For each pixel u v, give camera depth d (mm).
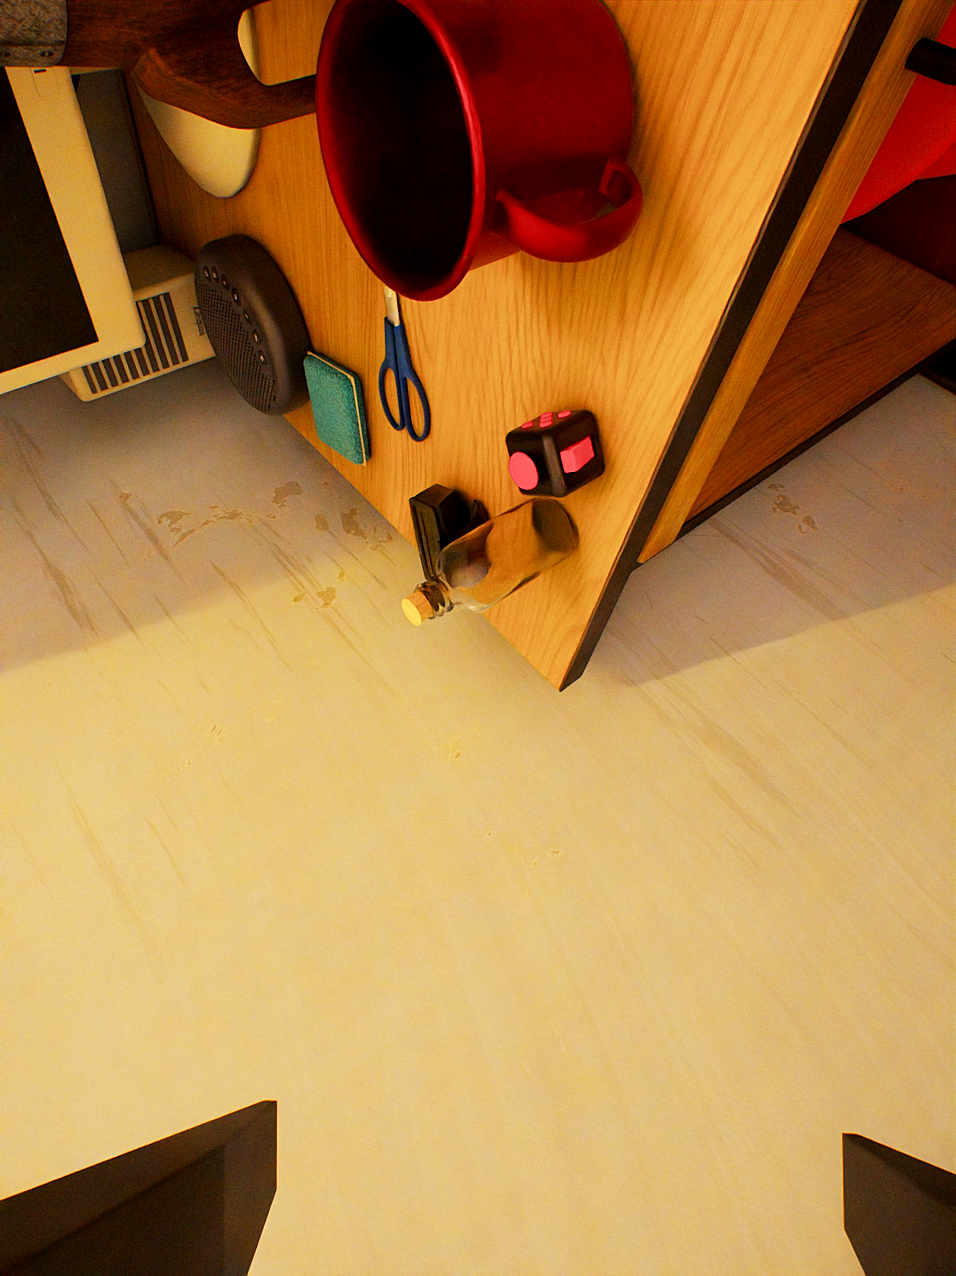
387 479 521
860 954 427
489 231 231
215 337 556
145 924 401
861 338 720
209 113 264
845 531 638
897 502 668
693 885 442
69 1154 340
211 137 442
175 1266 59
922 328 742
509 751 483
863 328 731
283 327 488
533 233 221
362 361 466
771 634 562
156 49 237
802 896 444
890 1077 391
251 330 498
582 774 478
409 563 571
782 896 443
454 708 498
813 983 415
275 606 534
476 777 470
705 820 467
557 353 328
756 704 523
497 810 458
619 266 280
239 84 254
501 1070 376
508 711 501
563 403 341
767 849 460
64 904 403
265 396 538
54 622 509
